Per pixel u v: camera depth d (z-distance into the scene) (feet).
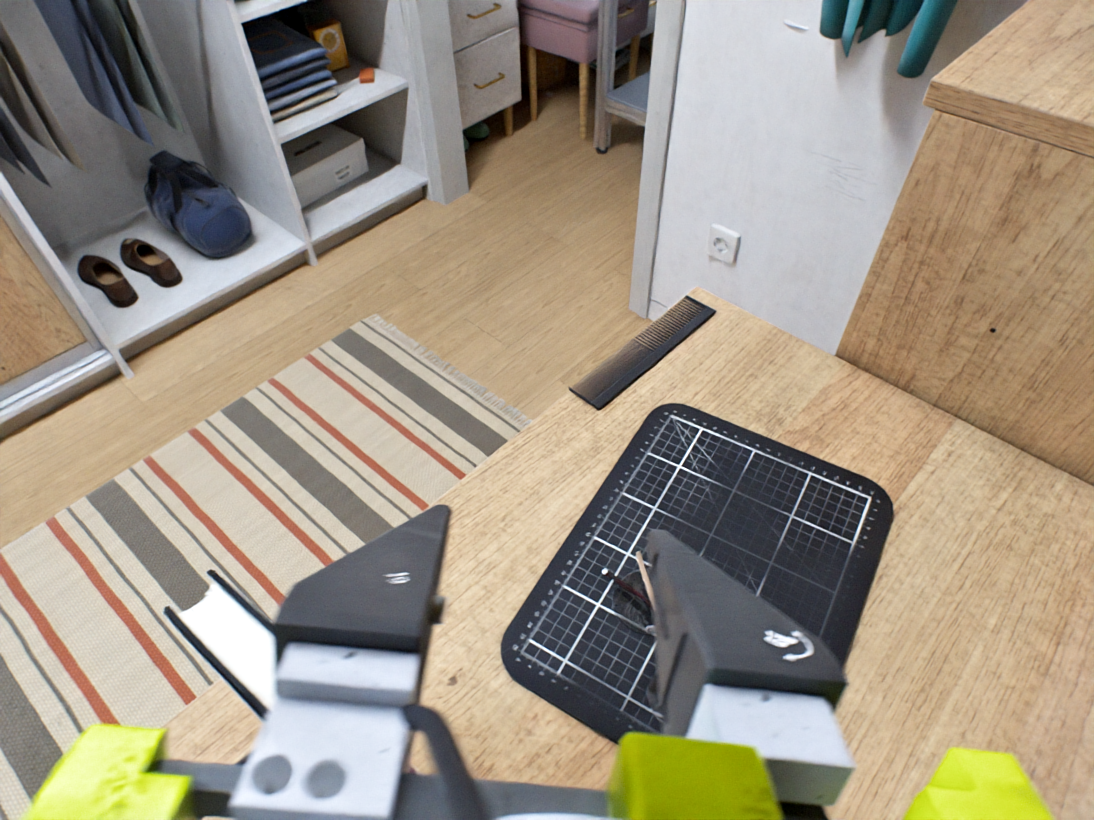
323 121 6.924
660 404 2.232
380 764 0.372
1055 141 1.619
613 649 1.709
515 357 6.666
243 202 7.934
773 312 5.877
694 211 5.850
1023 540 1.896
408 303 7.203
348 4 7.381
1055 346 1.871
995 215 1.790
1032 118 1.624
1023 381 1.982
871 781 1.524
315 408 6.268
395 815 0.363
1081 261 1.719
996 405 2.077
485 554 1.895
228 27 5.923
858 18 3.646
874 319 2.192
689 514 1.953
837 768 0.397
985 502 1.975
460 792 0.254
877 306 2.160
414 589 0.461
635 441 2.124
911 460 2.073
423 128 7.733
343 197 7.968
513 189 8.540
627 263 7.564
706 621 0.474
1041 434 2.034
